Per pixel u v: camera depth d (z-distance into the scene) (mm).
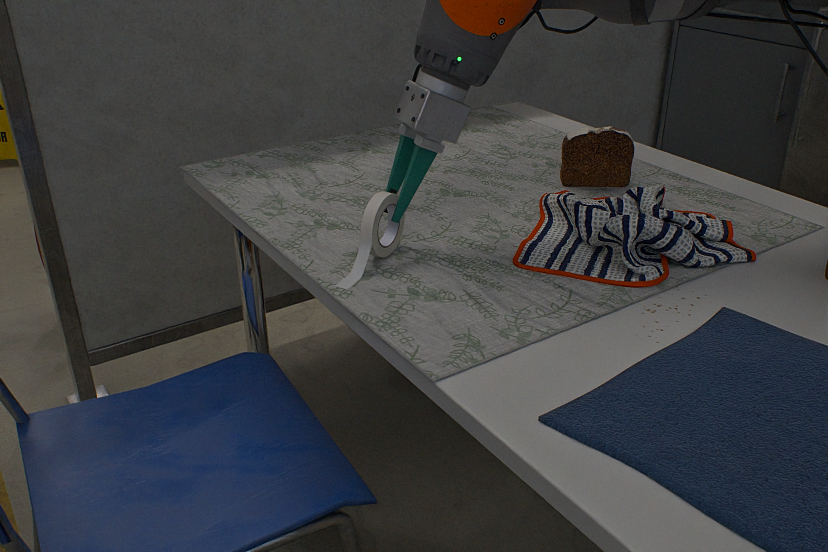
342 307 894
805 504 608
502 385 754
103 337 1872
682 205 1141
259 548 999
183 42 1710
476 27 885
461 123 947
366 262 949
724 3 958
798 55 2194
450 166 1289
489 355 796
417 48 932
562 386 752
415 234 1054
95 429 1172
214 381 1277
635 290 916
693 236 1021
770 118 2315
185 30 1703
